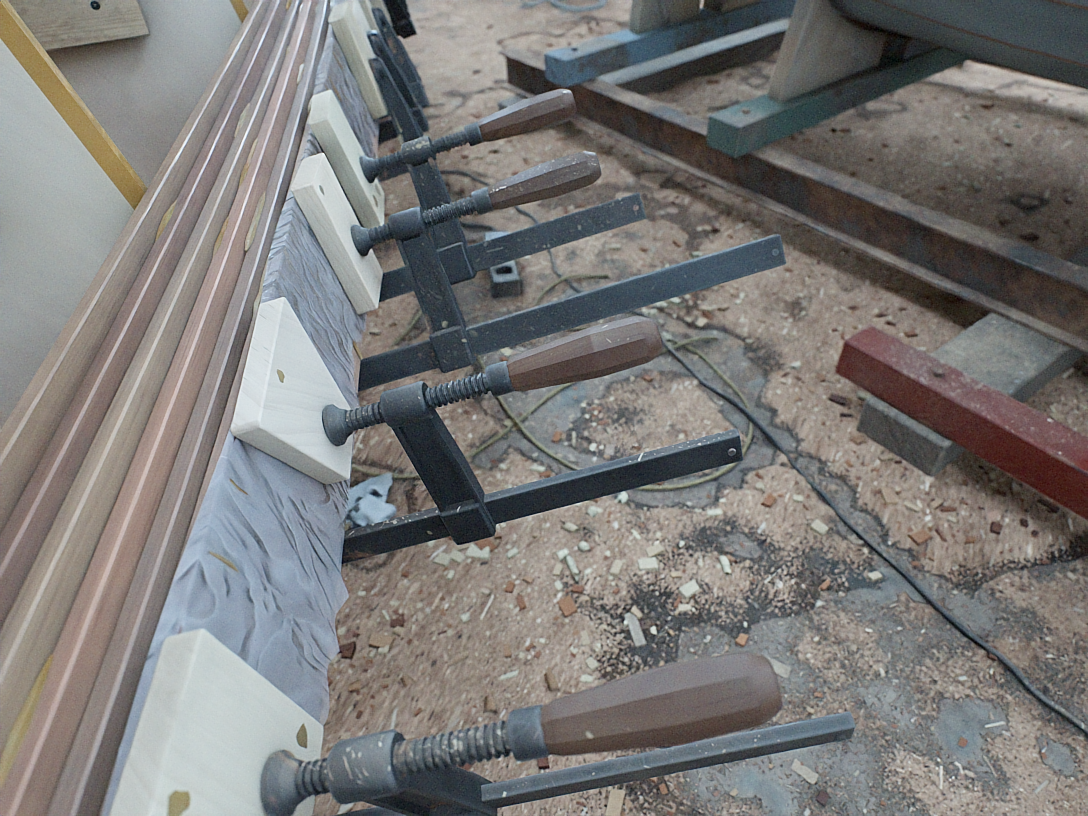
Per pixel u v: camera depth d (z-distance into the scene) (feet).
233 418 1.324
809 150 6.621
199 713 0.955
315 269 1.937
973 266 4.380
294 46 2.649
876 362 3.717
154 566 1.097
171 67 2.721
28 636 0.947
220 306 1.559
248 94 2.266
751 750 1.273
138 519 1.141
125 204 1.676
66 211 1.634
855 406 4.107
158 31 2.638
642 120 6.120
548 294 5.137
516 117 2.381
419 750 1.033
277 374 1.417
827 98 5.461
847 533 3.518
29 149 1.534
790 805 2.644
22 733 0.889
